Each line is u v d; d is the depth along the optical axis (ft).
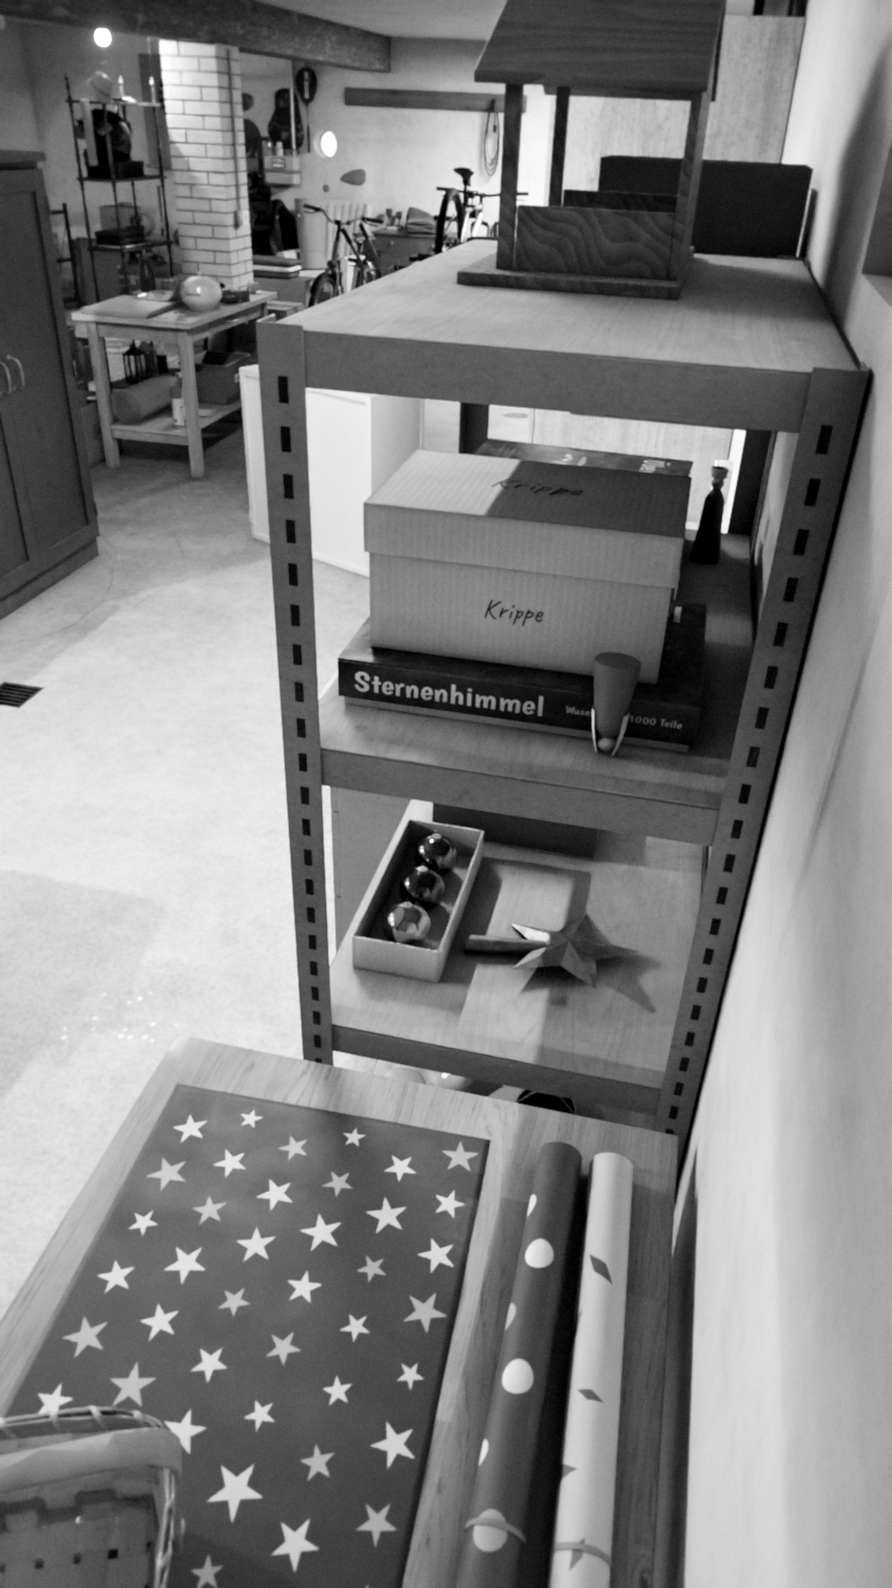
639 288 3.285
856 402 2.384
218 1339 2.881
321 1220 3.200
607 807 3.120
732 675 3.785
